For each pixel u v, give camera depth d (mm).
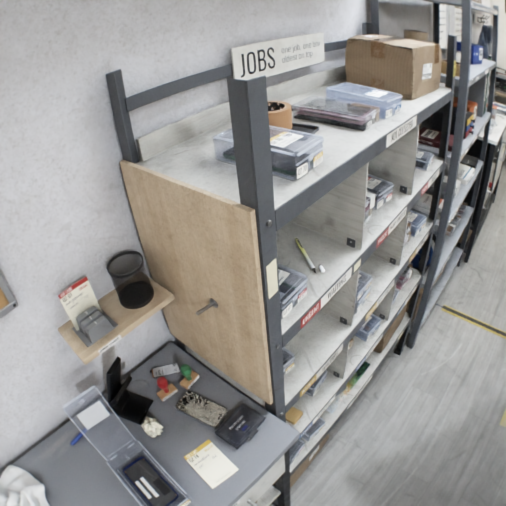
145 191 711
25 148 585
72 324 773
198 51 801
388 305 1413
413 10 1585
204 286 739
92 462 738
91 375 886
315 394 1226
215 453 769
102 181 746
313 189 633
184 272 768
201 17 763
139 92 732
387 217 1034
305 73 1125
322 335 1081
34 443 780
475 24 2725
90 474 710
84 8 553
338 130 819
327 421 1415
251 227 549
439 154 1335
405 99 1021
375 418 1692
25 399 734
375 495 1361
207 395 901
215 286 709
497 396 1649
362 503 1339
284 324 761
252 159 496
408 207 1100
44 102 580
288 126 799
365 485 1411
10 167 574
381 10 1345
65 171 670
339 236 955
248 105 450
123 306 810
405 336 1888
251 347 740
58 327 768
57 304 750
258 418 825
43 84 563
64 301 705
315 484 1449
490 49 2911
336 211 921
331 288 839
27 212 632
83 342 731
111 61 652
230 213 564
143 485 694
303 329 1105
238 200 601
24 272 664
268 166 521
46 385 778
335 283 847
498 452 1387
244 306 675
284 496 1082
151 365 981
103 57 634
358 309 1137
